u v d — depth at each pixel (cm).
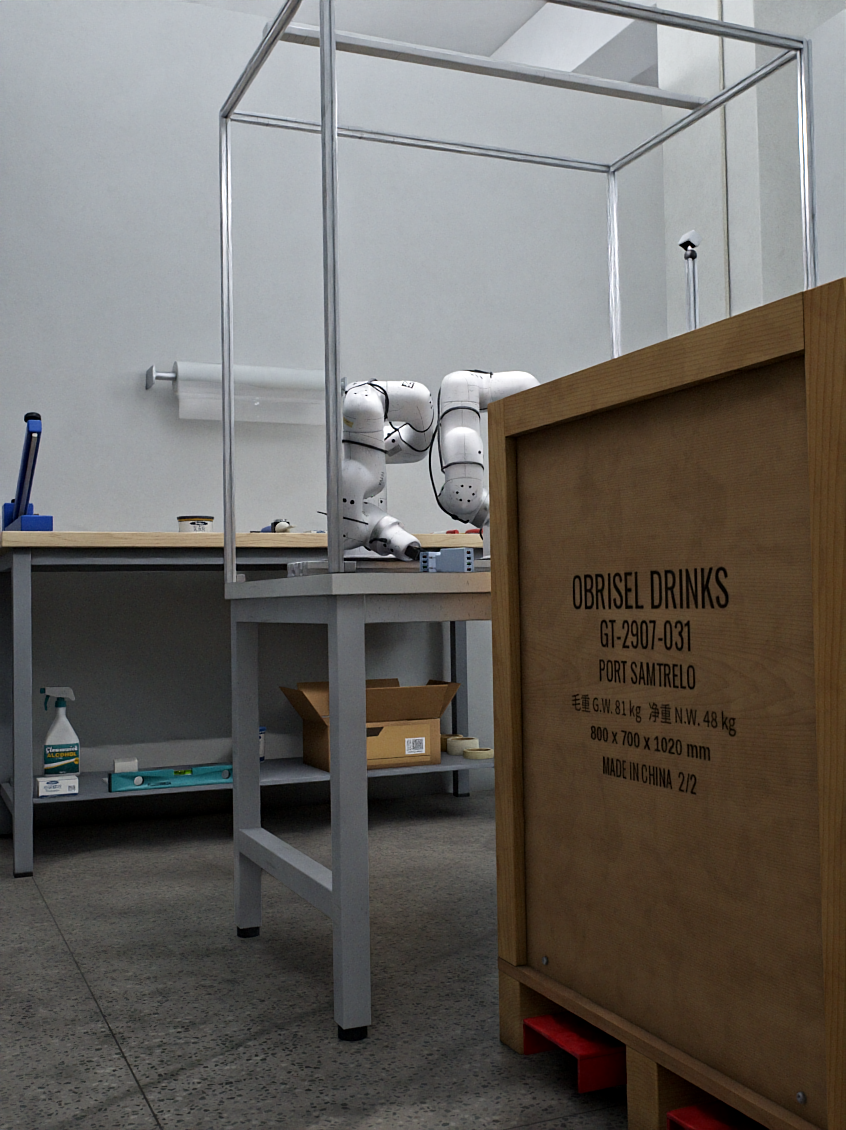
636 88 256.9
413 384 242.2
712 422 143.2
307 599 206.8
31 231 387.7
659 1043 151.7
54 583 386.0
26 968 232.9
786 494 131.3
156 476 400.3
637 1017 157.9
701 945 145.3
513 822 185.6
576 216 469.4
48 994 216.8
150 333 401.5
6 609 370.2
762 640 135.0
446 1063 180.7
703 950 144.9
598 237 473.0
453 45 645.5
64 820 384.2
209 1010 206.5
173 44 408.7
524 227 459.9
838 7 451.2
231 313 259.3
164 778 340.0
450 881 298.9
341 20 615.6
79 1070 180.7
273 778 355.1
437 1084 172.9
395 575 195.6
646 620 155.9
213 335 410.0
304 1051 186.7
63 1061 184.5
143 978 225.2
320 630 420.8
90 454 392.1
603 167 297.6
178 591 401.7
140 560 328.9
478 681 444.3
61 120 392.9
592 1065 162.1
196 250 408.9
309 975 225.0
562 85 252.5
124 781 335.6
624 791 160.7
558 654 176.7
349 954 191.0
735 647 139.3
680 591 149.1
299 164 424.9
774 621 133.1
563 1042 166.1
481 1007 205.4
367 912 192.4
